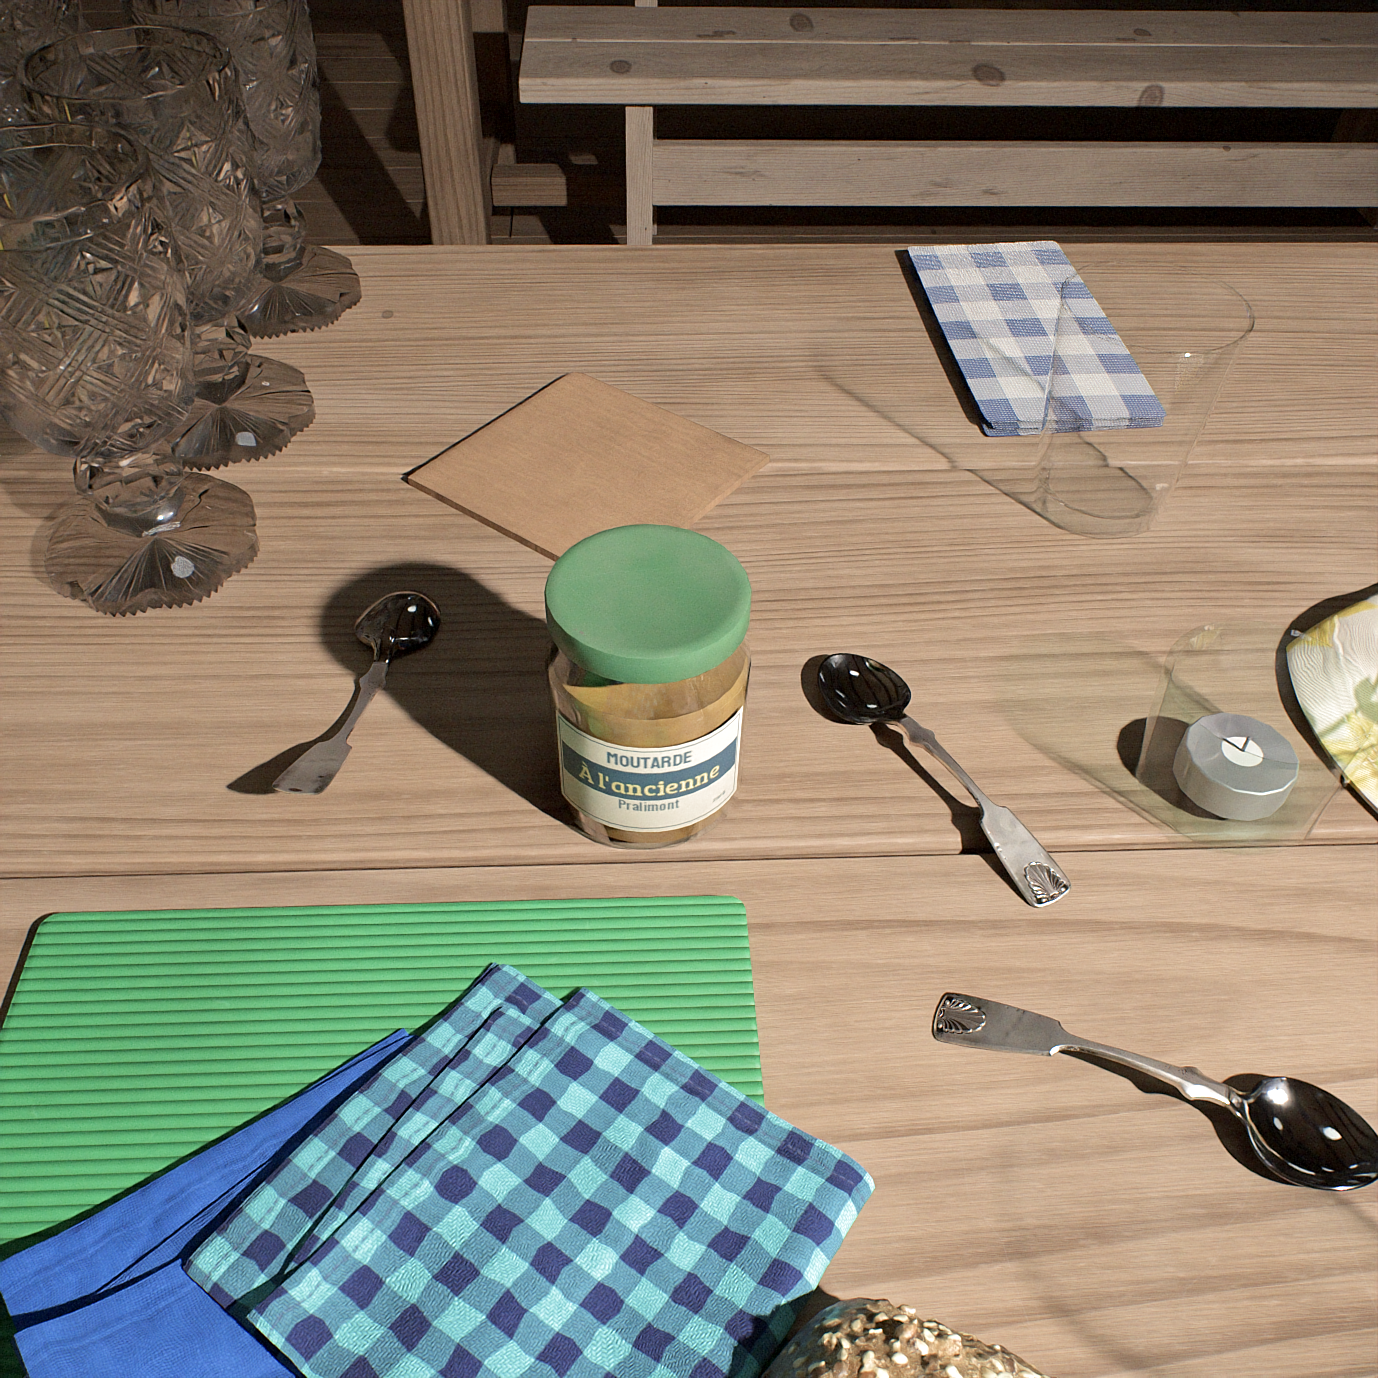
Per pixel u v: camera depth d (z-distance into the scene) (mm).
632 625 370
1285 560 537
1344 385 633
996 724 468
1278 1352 321
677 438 583
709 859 431
